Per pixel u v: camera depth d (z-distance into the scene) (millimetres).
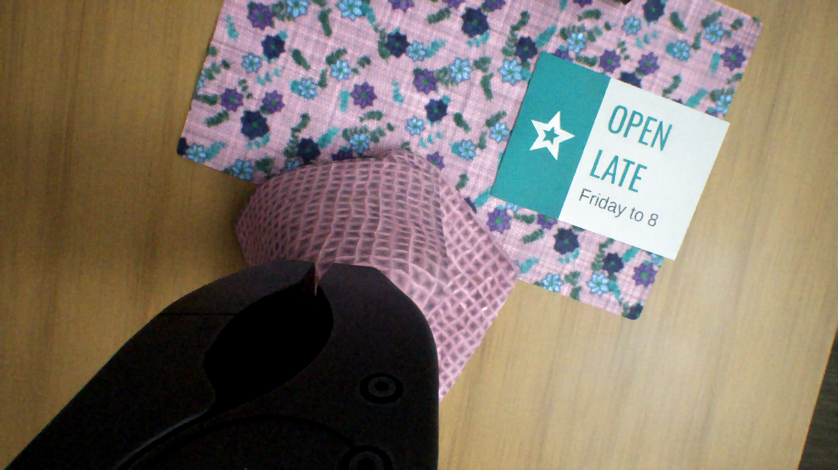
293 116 303
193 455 71
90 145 300
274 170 306
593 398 339
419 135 308
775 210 329
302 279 138
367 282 138
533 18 303
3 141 297
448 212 312
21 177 300
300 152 306
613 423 342
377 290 132
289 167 306
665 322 335
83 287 311
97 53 294
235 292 119
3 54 291
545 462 343
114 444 72
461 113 308
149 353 91
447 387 320
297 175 266
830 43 316
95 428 74
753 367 343
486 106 308
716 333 338
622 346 335
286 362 137
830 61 318
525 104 308
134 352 91
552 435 341
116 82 296
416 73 303
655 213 321
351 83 302
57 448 70
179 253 311
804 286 337
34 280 309
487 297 314
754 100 319
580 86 308
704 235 328
